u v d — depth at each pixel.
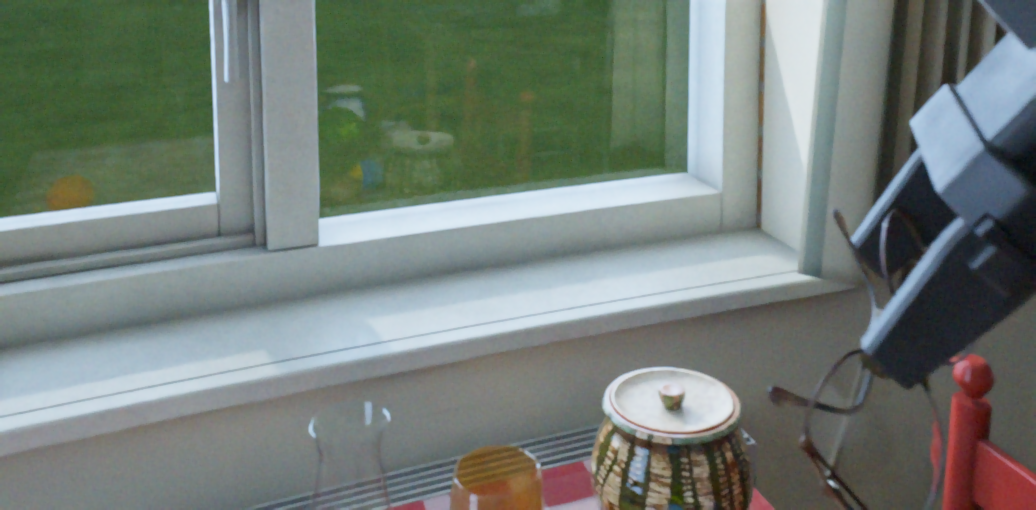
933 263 0.356
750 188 1.430
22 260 1.145
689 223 1.399
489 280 1.252
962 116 0.389
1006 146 0.353
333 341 1.096
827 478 0.346
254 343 1.094
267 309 1.177
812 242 1.209
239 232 1.227
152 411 0.985
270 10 1.163
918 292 0.358
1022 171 0.350
